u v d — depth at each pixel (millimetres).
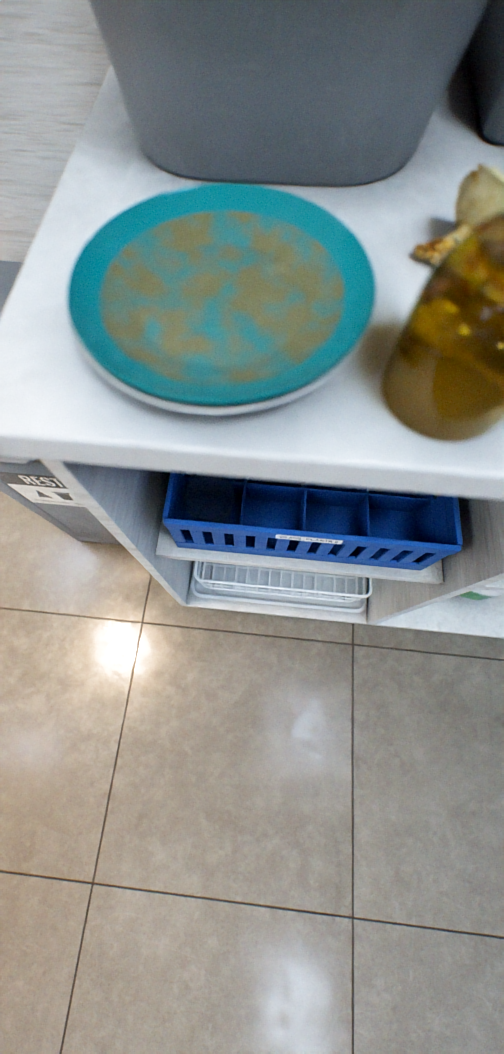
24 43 477
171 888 863
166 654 1040
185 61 241
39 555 1140
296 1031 780
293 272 253
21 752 959
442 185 307
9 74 504
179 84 253
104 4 232
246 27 225
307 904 851
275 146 281
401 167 311
